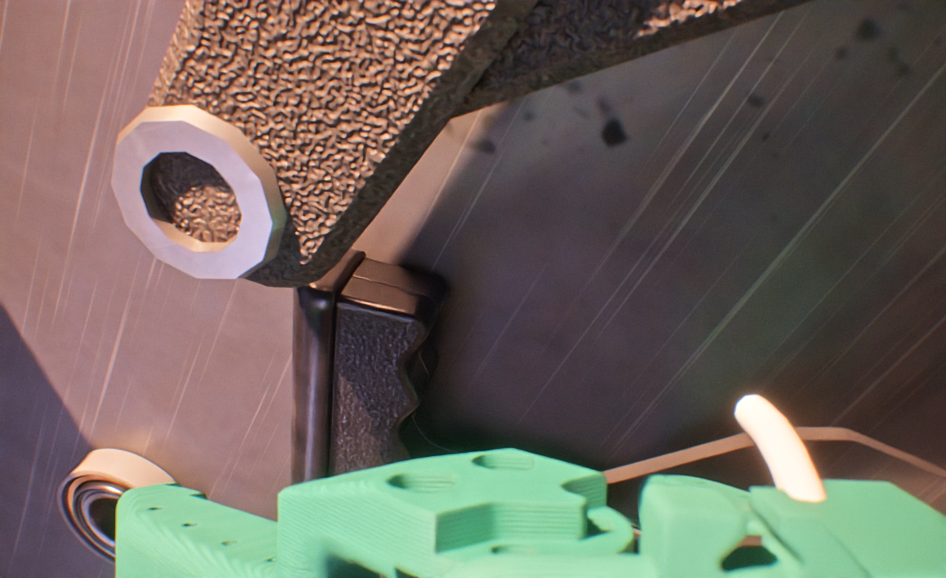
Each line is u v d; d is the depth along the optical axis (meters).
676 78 0.127
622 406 0.158
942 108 0.118
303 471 0.167
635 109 0.131
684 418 0.155
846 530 0.069
